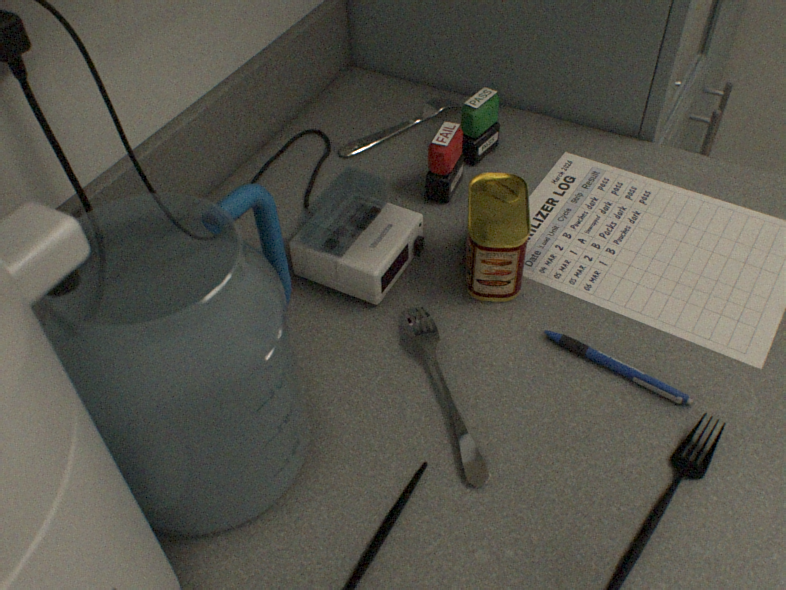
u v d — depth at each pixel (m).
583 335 0.714
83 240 0.404
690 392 0.666
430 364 0.694
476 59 0.968
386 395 0.671
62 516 0.332
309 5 0.961
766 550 0.567
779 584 0.550
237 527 0.588
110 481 0.395
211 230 0.536
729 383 0.672
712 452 0.617
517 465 0.620
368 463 0.624
